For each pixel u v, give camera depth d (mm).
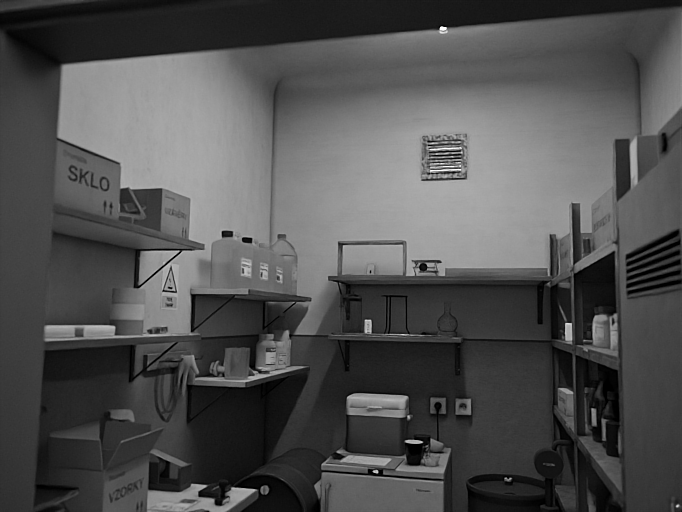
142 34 1034
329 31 1011
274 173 3617
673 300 1051
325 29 1005
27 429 1071
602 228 2099
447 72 3411
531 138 3291
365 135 3510
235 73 3104
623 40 3052
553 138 3264
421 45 3146
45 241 1118
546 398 3140
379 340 3069
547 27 2931
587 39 3048
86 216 1549
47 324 1768
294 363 3470
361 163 3499
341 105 3563
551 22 2882
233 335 3056
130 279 2180
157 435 1747
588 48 3147
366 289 3417
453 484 3203
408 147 3444
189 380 2490
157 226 2010
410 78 3468
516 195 3279
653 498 1189
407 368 3320
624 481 1454
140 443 1666
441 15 952
